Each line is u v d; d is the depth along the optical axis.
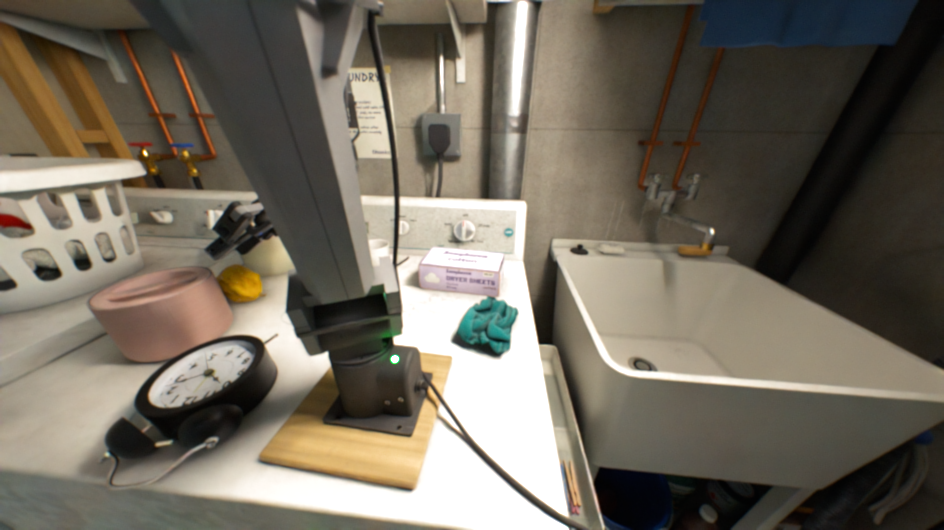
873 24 0.458
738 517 0.909
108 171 0.489
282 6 0.085
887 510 0.609
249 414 0.305
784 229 0.824
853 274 0.745
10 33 0.708
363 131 0.849
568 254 0.878
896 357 0.497
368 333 0.245
